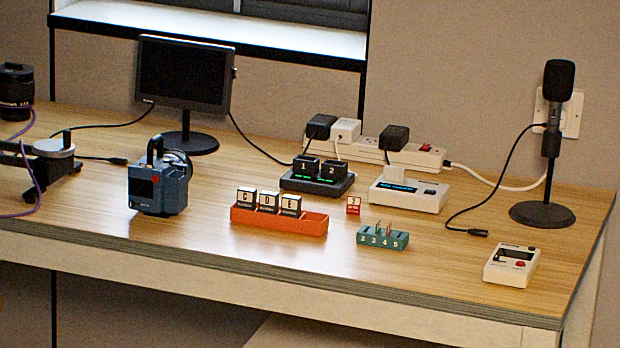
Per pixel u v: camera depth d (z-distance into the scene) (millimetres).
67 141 2583
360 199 2574
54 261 2508
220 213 2558
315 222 2473
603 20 2690
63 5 3066
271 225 2500
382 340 2708
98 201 2576
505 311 2275
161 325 3202
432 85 2830
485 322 2305
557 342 2304
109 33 2990
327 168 2680
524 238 2532
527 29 2738
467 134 2842
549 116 2552
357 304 2362
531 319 2266
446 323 2326
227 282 2420
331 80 2888
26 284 3271
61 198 2579
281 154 2856
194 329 3180
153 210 2510
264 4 3080
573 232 2570
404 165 2809
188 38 2941
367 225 2490
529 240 2525
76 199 2579
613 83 2724
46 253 2507
